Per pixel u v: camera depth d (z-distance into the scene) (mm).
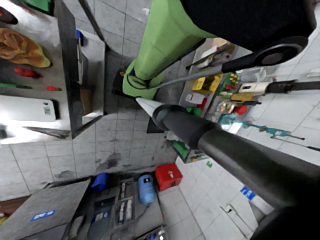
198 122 63
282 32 58
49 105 409
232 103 932
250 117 1021
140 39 1035
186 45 137
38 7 300
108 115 1251
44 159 1178
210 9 61
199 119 67
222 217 1161
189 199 1738
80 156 1345
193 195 1657
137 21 962
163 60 192
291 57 62
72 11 779
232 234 1042
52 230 881
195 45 150
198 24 73
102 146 1411
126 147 1593
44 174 1257
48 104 406
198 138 56
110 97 1168
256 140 951
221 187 1219
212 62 1301
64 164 1304
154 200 1742
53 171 1287
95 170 1548
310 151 667
